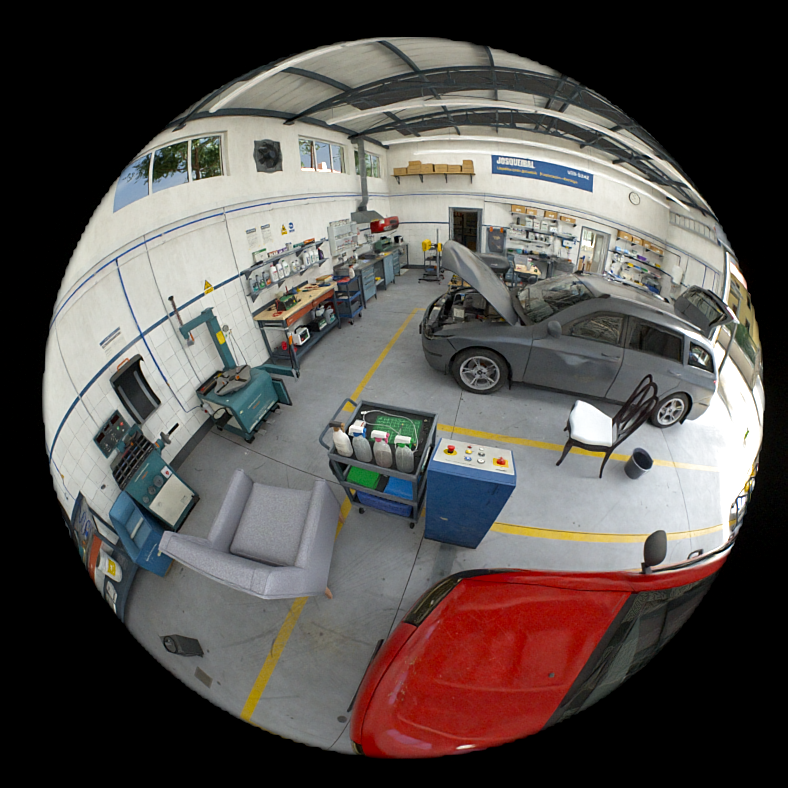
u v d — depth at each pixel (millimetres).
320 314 4318
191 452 2554
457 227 9715
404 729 388
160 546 800
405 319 4804
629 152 2154
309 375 3607
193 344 2265
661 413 2427
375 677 681
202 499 2076
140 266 1443
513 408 2892
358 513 2055
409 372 3514
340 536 1894
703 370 1680
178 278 1972
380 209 6183
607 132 1189
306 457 2521
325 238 4392
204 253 2193
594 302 2122
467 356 2805
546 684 430
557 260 6026
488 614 815
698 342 1650
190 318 2292
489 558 1682
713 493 1394
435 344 2861
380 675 683
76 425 960
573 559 1535
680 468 1859
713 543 919
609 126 1593
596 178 3984
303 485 2269
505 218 5925
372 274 5305
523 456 2380
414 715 457
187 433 2493
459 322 3027
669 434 2267
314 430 2801
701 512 1330
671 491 1698
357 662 1115
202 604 1258
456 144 4797
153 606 1020
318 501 1469
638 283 5077
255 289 3030
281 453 2563
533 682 464
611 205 4313
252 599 1407
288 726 487
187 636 946
